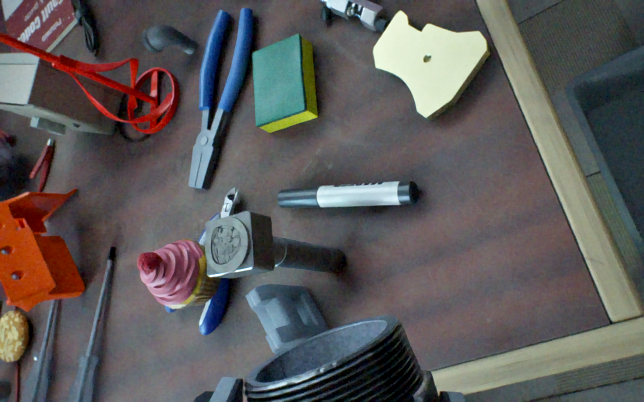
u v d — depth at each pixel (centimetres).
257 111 51.5
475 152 41.9
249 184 53.5
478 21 43.7
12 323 67.7
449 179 42.6
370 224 45.6
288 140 51.9
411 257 43.2
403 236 43.9
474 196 41.3
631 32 85.5
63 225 68.8
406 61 44.8
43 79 56.9
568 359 35.9
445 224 42.2
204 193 56.6
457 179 42.3
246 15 55.9
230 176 55.1
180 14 63.8
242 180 54.1
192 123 59.4
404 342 17.8
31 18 80.9
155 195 60.6
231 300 52.1
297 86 49.4
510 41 41.9
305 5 53.8
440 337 40.8
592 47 88.2
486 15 43.3
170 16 64.8
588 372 80.4
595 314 35.7
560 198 38.1
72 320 64.5
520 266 38.7
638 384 76.9
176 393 53.8
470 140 42.3
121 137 65.7
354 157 47.6
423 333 41.6
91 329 62.3
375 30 47.8
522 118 40.5
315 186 49.3
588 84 77.4
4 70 60.6
